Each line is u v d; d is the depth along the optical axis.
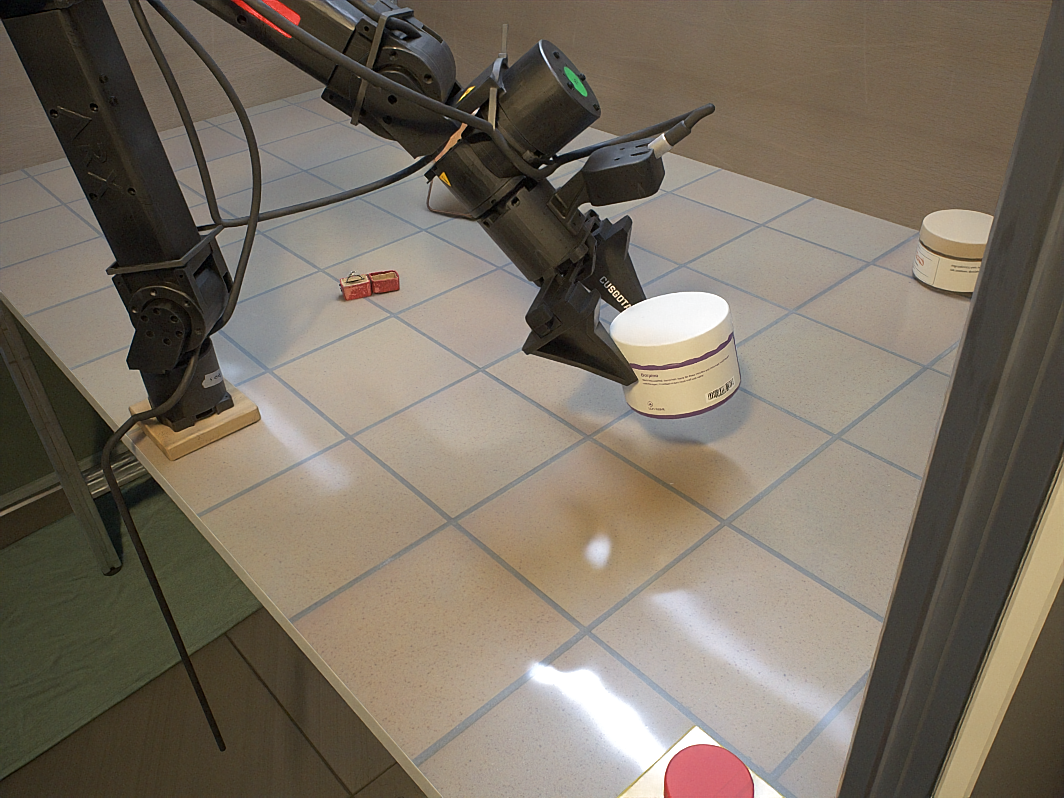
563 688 0.541
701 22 1.122
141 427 0.768
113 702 1.421
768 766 0.493
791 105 1.074
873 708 0.194
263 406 0.794
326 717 1.393
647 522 0.654
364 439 0.749
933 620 0.177
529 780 0.493
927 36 0.921
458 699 0.538
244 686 1.447
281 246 1.060
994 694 0.167
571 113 0.568
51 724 1.395
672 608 0.587
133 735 1.382
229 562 0.662
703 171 1.189
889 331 0.849
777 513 0.655
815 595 0.591
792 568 0.611
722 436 0.731
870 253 0.979
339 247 1.050
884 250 0.983
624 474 0.698
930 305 0.884
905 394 0.766
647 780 0.432
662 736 0.511
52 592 1.621
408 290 0.957
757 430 0.735
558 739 0.513
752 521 0.650
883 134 1.002
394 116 0.571
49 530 1.755
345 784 1.300
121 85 0.615
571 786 0.489
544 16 1.325
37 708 1.420
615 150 0.602
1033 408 0.138
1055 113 0.118
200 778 1.318
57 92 0.594
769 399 0.769
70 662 1.492
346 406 0.789
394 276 0.968
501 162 0.590
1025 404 0.143
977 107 0.913
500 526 0.657
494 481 0.698
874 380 0.785
